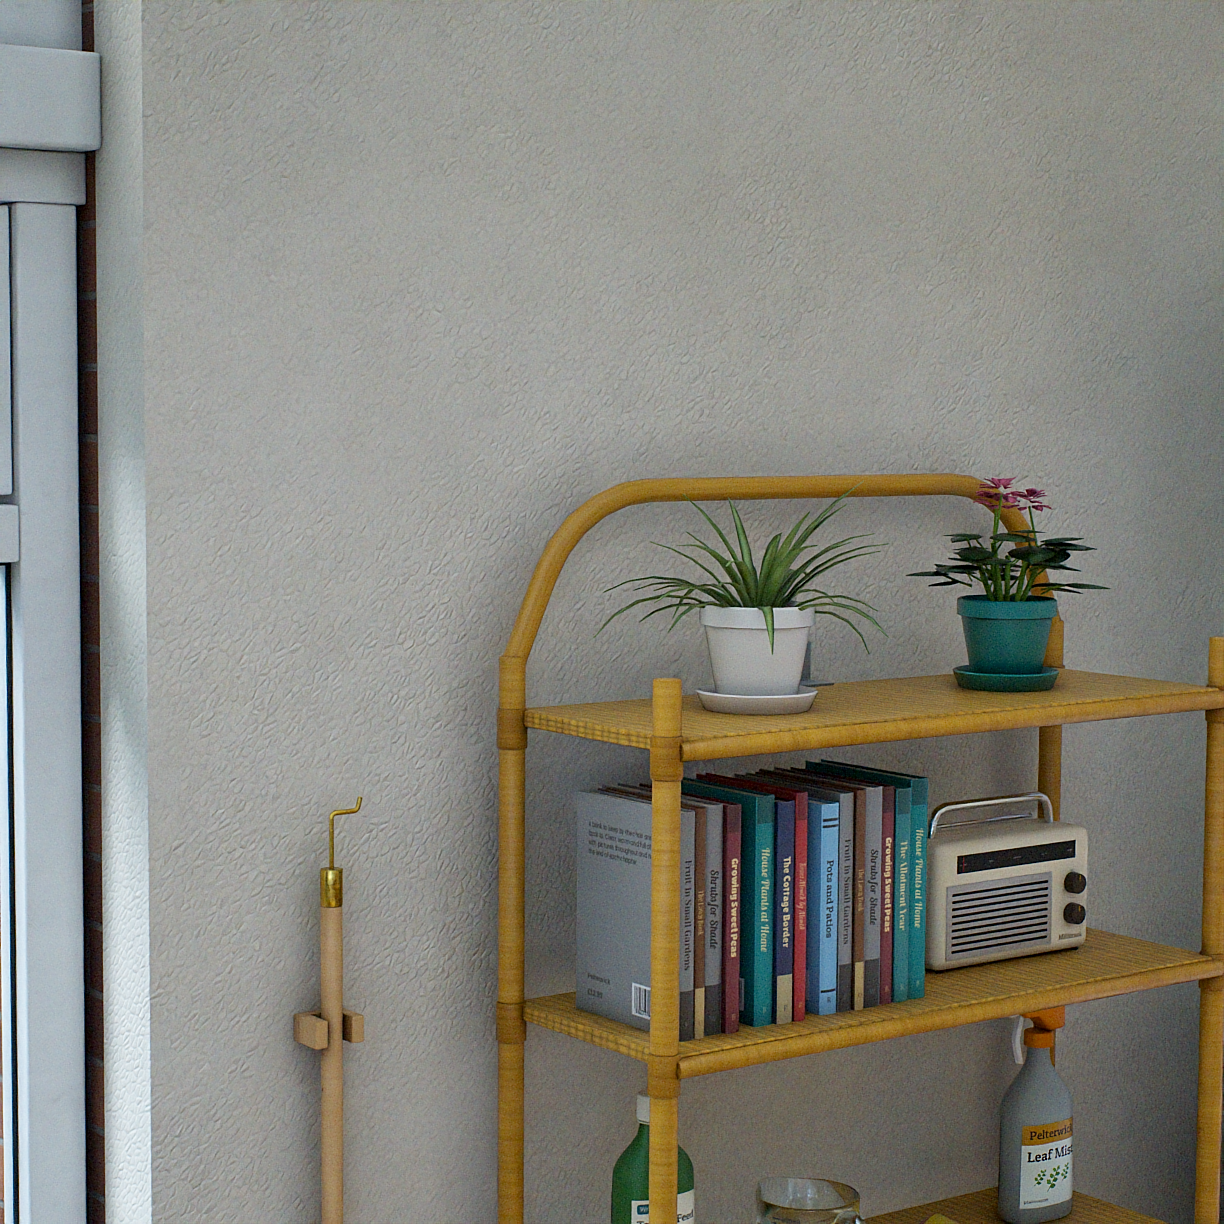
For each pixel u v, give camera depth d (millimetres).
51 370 2726
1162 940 3633
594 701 3015
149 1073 2706
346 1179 2858
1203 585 3633
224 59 2675
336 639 2803
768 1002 2803
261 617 2746
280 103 2718
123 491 2696
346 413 2791
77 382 2745
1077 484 3468
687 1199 2904
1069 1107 3253
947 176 3289
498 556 2921
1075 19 3406
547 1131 3017
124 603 2706
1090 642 3504
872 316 3230
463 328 2872
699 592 3097
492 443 2906
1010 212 3360
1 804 2789
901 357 3264
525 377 2926
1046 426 3426
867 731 2784
